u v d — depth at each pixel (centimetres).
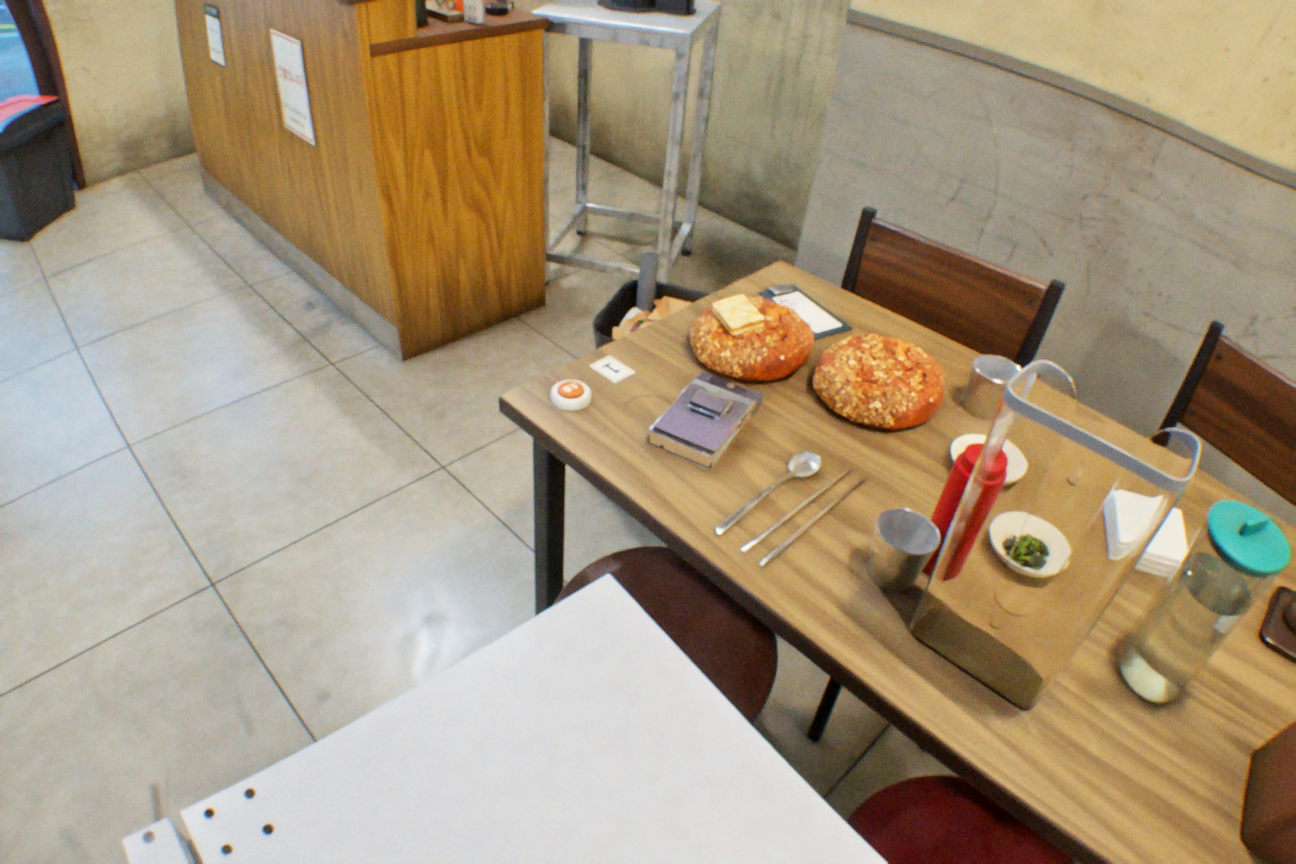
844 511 102.5
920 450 113.2
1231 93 119.2
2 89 456.3
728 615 121.5
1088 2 131.6
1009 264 164.5
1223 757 75.2
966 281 136.5
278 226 277.7
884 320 141.3
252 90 248.5
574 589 124.2
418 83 203.1
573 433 111.2
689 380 123.2
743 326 121.6
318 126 221.4
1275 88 114.5
